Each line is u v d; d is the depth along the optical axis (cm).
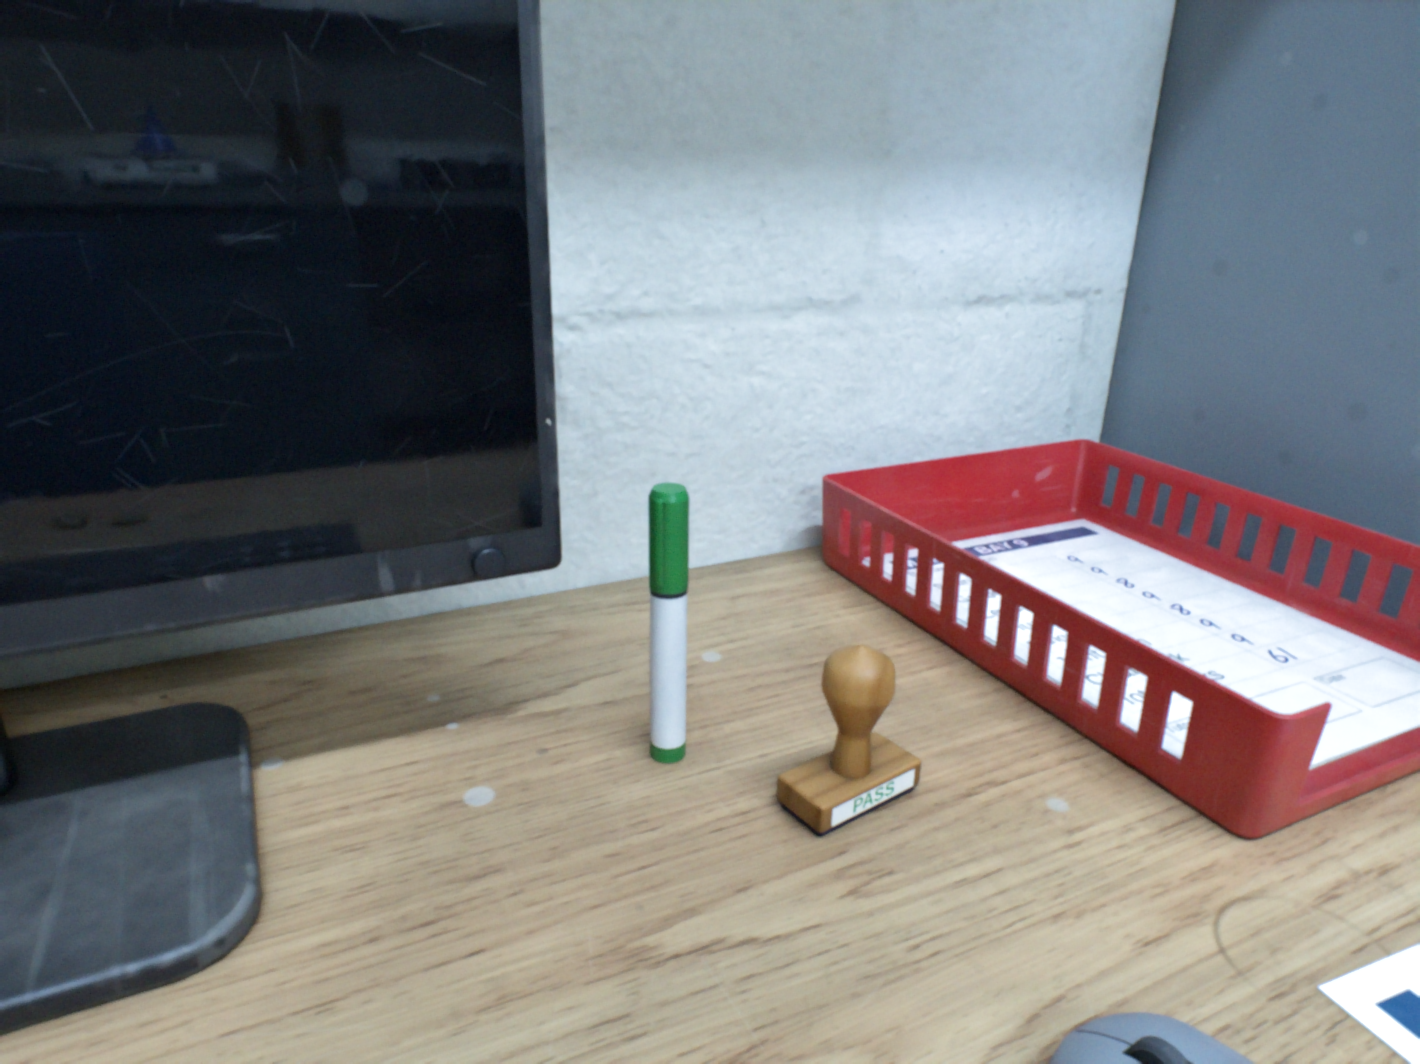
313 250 33.8
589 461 61.3
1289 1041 31.4
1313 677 53.0
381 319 35.6
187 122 31.0
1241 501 65.2
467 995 32.5
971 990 33.1
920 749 46.7
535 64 35.1
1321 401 64.4
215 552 35.8
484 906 36.3
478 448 38.9
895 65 61.5
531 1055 30.3
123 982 31.7
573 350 58.4
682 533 41.1
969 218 68.1
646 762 45.3
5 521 32.4
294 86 31.9
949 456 74.9
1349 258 61.5
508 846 39.5
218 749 43.3
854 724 40.3
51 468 32.5
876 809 42.3
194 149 31.3
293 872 37.9
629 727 48.0
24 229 30.0
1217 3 66.8
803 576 66.1
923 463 69.9
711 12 55.2
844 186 62.8
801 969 33.8
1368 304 60.9
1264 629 58.5
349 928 35.2
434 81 33.7
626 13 53.1
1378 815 42.6
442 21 33.2
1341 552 59.6
